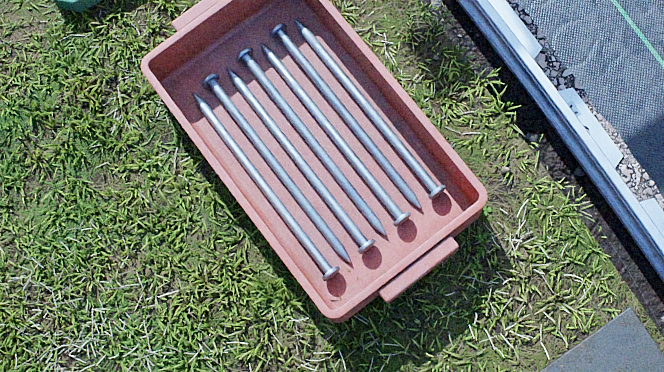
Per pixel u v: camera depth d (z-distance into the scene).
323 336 0.930
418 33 0.993
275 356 0.925
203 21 0.941
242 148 0.971
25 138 0.997
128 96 0.999
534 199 0.949
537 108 1.046
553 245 0.938
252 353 0.924
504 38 0.992
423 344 0.923
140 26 1.018
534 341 0.917
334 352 0.926
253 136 0.959
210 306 0.943
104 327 0.944
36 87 1.009
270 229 0.946
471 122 0.967
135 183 0.977
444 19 0.997
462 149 0.966
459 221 0.878
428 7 1.002
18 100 1.007
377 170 0.958
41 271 0.962
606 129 1.035
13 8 1.030
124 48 1.008
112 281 0.955
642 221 0.935
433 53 0.991
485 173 0.959
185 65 0.994
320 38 0.994
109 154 0.979
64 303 0.947
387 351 0.923
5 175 0.986
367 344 0.926
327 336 0.930
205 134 0.977
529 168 0.955
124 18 1.017
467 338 0.919
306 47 0.992
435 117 0.974
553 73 1.054
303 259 0.941
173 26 0.947
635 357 0.902
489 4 0.997
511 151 0.962
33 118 1.001
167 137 0.987
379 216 0.947
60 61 1.015
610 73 1.183
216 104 0.984
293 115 0.962
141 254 0.960
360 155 0.962
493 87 0.977
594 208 1.016
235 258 0.943
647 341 0.905
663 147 1.157
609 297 0.922
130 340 0.935
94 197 0.970
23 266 0.964
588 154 0.966
